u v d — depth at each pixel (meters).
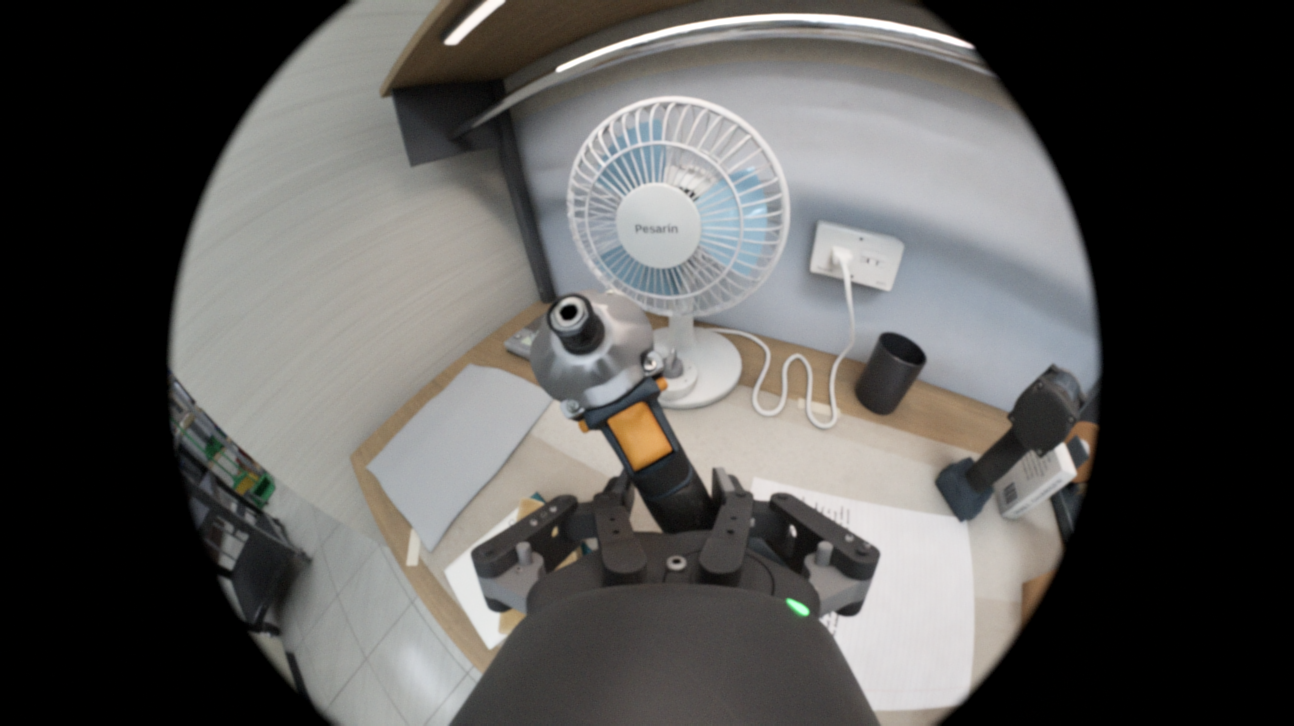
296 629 0.431
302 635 0.424
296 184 0.185
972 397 0.284
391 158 0.304
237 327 0.163
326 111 0.167
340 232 0.281
